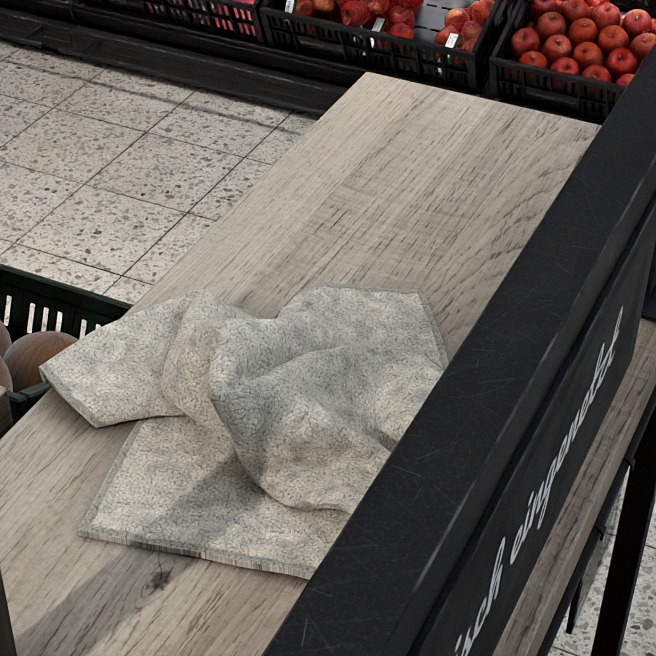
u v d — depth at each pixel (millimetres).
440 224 922
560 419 597
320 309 816
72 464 729
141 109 3759
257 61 3726
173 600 655
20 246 3215
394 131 1023
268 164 3535
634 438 1007
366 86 1080
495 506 519
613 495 961
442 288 863
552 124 1036
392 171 977
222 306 799
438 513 474
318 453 697
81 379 758
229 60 3763
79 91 3837
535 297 576
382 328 818
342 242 903
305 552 673
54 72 3927
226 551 674
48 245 3220
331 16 3641
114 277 3122
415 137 1017
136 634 638
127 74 3925
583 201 638
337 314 819
